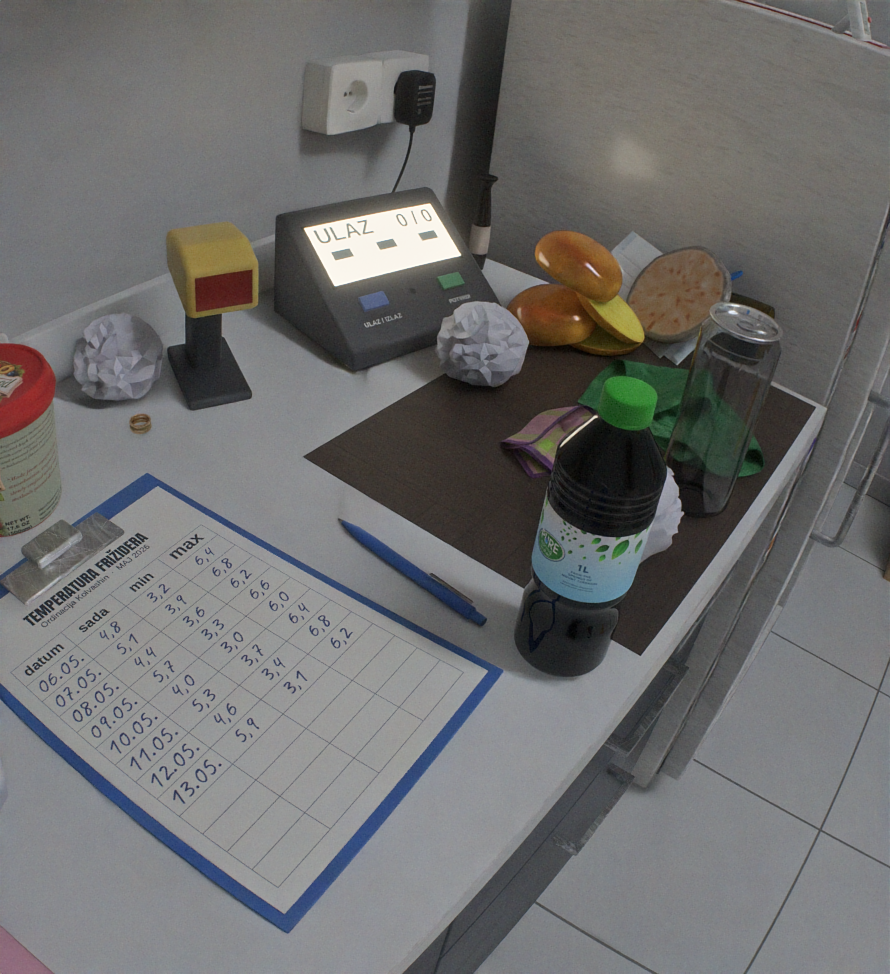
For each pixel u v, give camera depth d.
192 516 0.612
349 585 0.581
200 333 0.731
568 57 0.929
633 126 0.925
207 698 0.484
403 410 0.760
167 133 0.730
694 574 0.624
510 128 1.030
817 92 0.764
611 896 1.285
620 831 1.395
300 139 0.879
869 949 1.173
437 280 0.868
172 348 0.781
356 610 0.557
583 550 0.459
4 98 0.566
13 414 0.519
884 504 2.292
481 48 1.050
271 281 0.930
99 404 0.723
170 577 0.560
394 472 0.686
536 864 0.910
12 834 0.387
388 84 0.886
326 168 0.937
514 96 1.002
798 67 0.763
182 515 0.612
